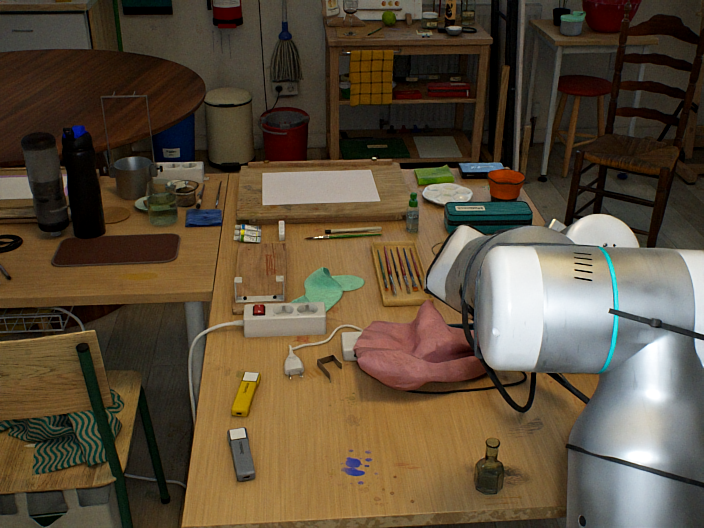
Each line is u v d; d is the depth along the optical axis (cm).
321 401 138.4
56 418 169.4
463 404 138.0
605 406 61.2
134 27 415.2
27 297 167.7
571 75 423.1
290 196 206.6
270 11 416.9
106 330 290.1
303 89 437.9
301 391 140.8
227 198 212.0
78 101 276.8
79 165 182.7
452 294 93.5
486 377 144.8
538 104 444.5
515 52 378.1
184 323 294.5
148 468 228.7
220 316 161.8
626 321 59.1
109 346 281.3
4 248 185.8
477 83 382.2
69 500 178.2
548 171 425.3
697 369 59.9
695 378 59.8
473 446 128.8
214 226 197.4
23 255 183.6
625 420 59.2
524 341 59.6
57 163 183.4
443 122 442.8
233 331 157.1
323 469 124.0
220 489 120.1
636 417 59.0
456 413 135.9
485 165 228.2
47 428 167.3
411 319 161.4
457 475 123.1
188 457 232.8
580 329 59.2
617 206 387.3
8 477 161.7
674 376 59.2
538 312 59.0
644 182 413.4
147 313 300.3
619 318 59.1
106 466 164.6
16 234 192.8
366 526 116.6
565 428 132.8
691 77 324.7
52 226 188.0
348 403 138.0
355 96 373.7
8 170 218.8
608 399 61.3
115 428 170.5
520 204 197.6
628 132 405.1
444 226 198.5
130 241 189.3
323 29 423.4
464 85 387.0
